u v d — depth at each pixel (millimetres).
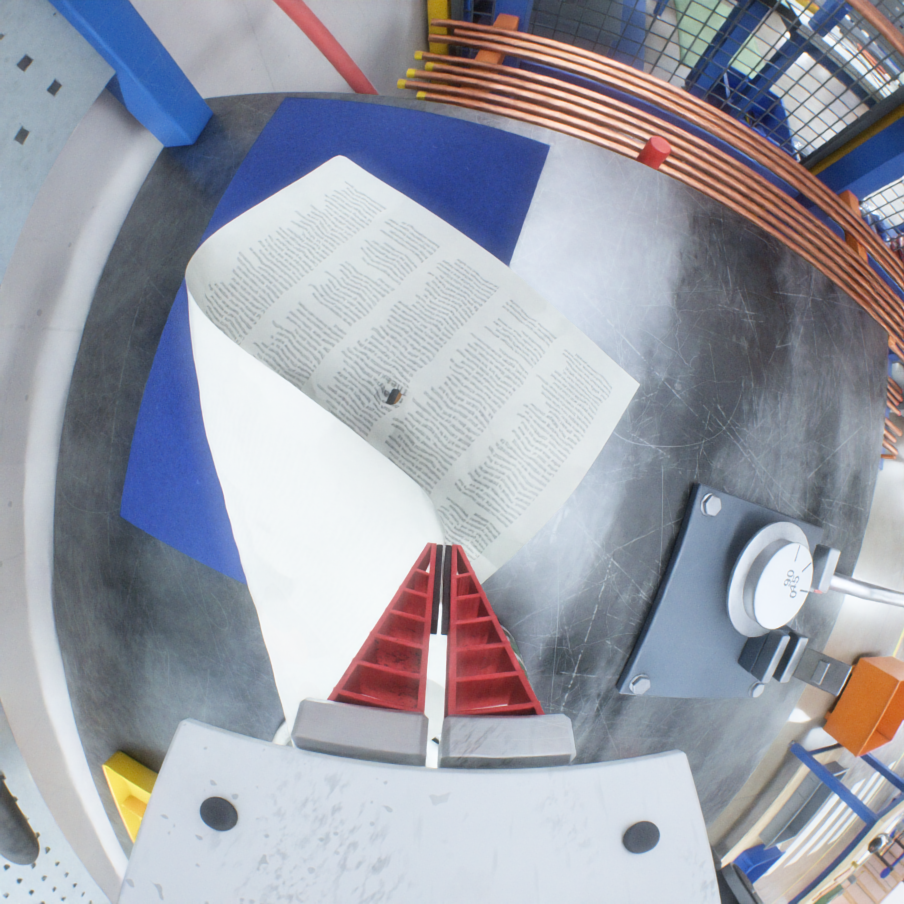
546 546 257
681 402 253
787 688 263
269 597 205
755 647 237
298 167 244
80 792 255
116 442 255
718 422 254
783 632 221
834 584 212
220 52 241
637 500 256
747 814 1146
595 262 250
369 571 178
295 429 160
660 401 253
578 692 262
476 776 53
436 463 227
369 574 178
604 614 259
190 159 246
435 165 244
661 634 250
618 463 255
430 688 167
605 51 794
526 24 515
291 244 223
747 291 249
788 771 1135
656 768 52
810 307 249
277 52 320
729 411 253
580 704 262
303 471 170
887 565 1091
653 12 955
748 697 253
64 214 191
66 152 157
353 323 225
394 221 242
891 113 241
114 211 246
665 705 262
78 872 139
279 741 246
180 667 262
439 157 243
